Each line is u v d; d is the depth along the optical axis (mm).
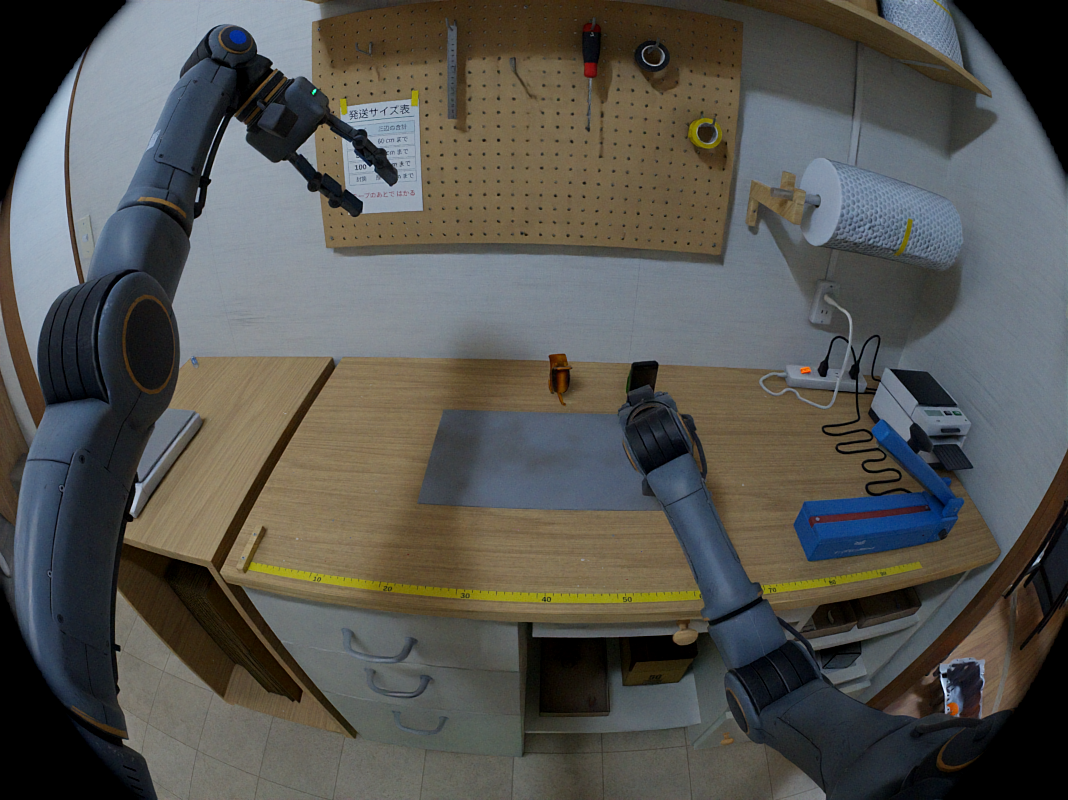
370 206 851
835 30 604
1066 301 428
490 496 727
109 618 163
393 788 936
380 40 674
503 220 869
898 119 709
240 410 884
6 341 1016
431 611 574
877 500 635
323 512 684
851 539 587
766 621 421
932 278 878
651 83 719
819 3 473
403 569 612
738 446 832
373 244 894
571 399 942
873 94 690
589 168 812
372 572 604
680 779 972
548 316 1006
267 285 966
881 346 1013
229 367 1020
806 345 1023
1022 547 533
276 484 724
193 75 276
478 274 957
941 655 762
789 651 397
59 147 1082
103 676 134
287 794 852
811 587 579
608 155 797
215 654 1035
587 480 759
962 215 731
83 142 697
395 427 859
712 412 915
